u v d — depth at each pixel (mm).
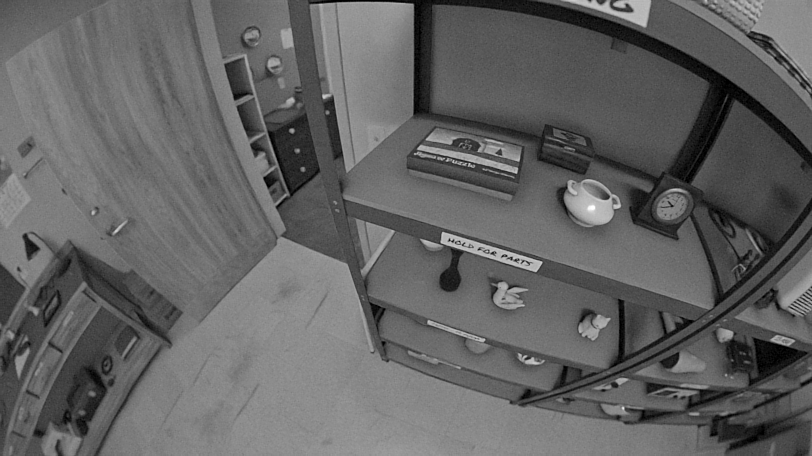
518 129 695
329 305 1687
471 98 689
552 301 722
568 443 977
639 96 459
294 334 1528
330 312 1651
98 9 313
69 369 711
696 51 109
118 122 695
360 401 1250
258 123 1875
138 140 829
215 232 1470
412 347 1007
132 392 1009
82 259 913
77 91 436
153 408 983
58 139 433
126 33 512
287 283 1800
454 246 451
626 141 557
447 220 427
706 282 303
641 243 382
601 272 350
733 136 339
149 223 1025
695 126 395
